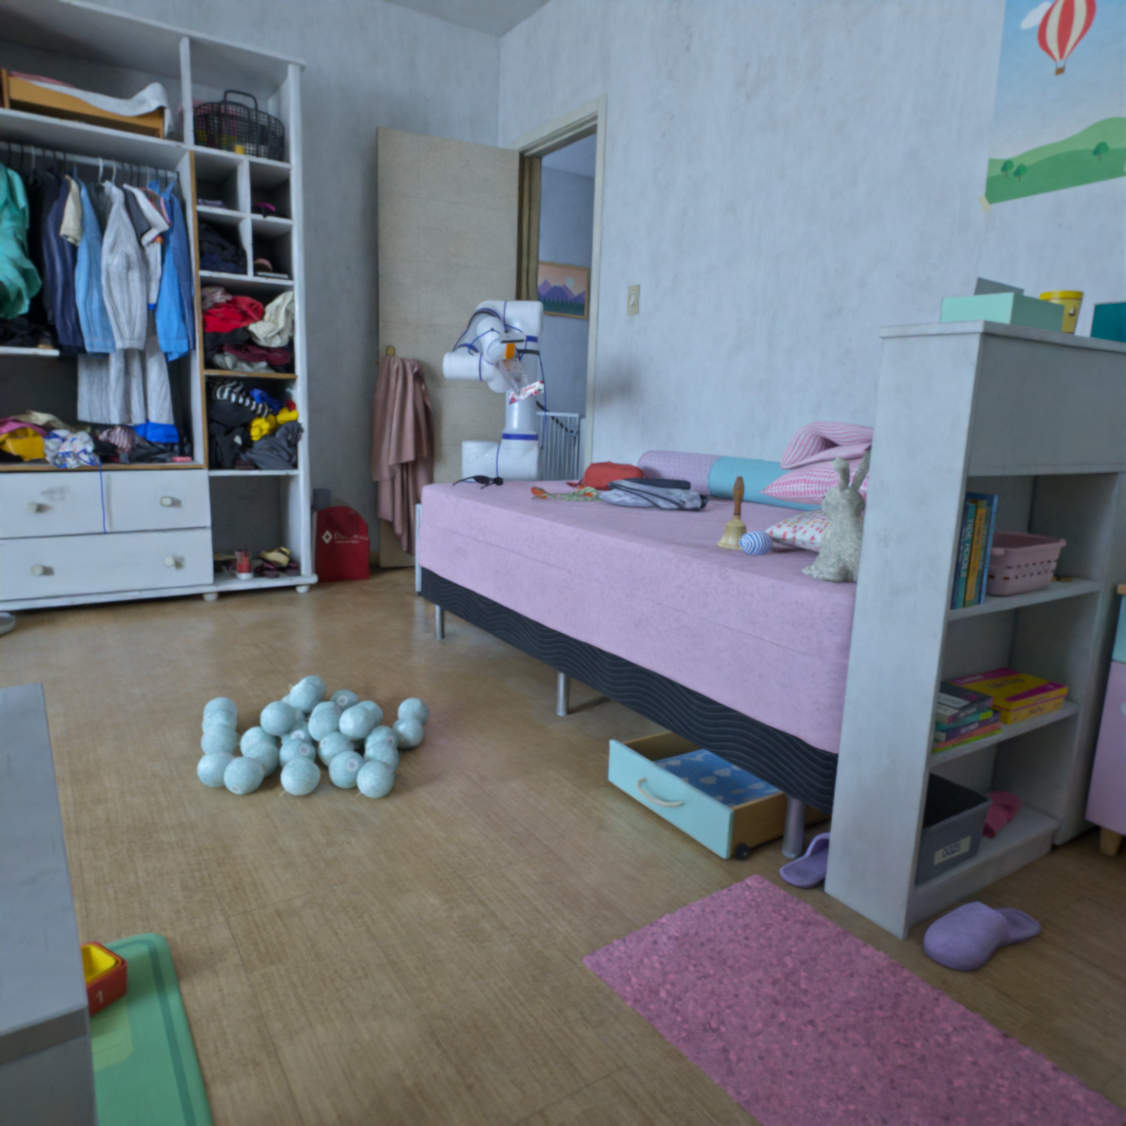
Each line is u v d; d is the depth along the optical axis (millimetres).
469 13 3836
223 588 3309
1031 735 1643
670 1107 998
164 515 3161
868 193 2390
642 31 3176
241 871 1457
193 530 3247
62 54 3105
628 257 3350
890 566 1300
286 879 1438
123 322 2993
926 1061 1079
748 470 2641
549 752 2005
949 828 1377
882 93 2329
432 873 1473
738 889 1447
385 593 3578
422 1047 1076
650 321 3262
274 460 3349
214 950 1248
